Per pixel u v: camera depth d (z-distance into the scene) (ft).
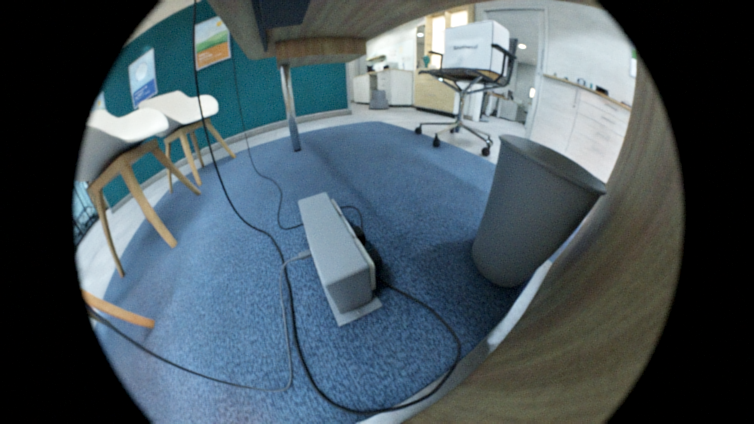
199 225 1.582
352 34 2.024
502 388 0.285
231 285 1.034
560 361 0.176
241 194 2.125
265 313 0.913
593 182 0.534
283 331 0.840
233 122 5.402
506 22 5.372
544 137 4.170
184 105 2.355
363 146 3.450
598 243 0.365
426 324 0.905
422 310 0.978
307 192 2.067
